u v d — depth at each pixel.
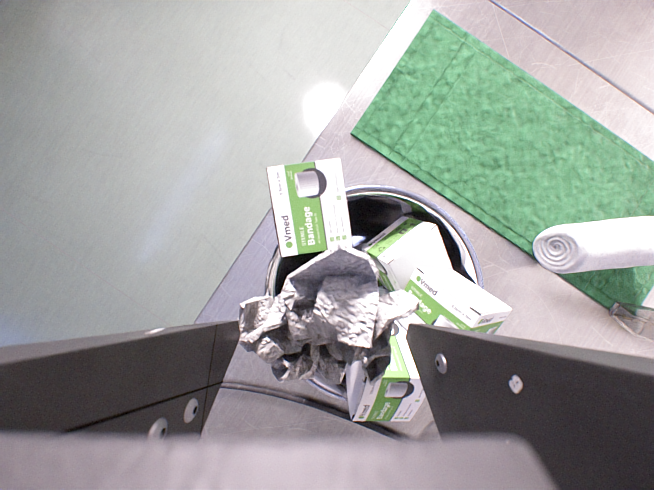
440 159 0.276
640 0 0.281
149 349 0.052
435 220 0.185
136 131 1.129
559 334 0.279
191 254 1.127
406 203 0.186
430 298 0.151
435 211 0.179
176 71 1.131
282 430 0.278
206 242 1.128
